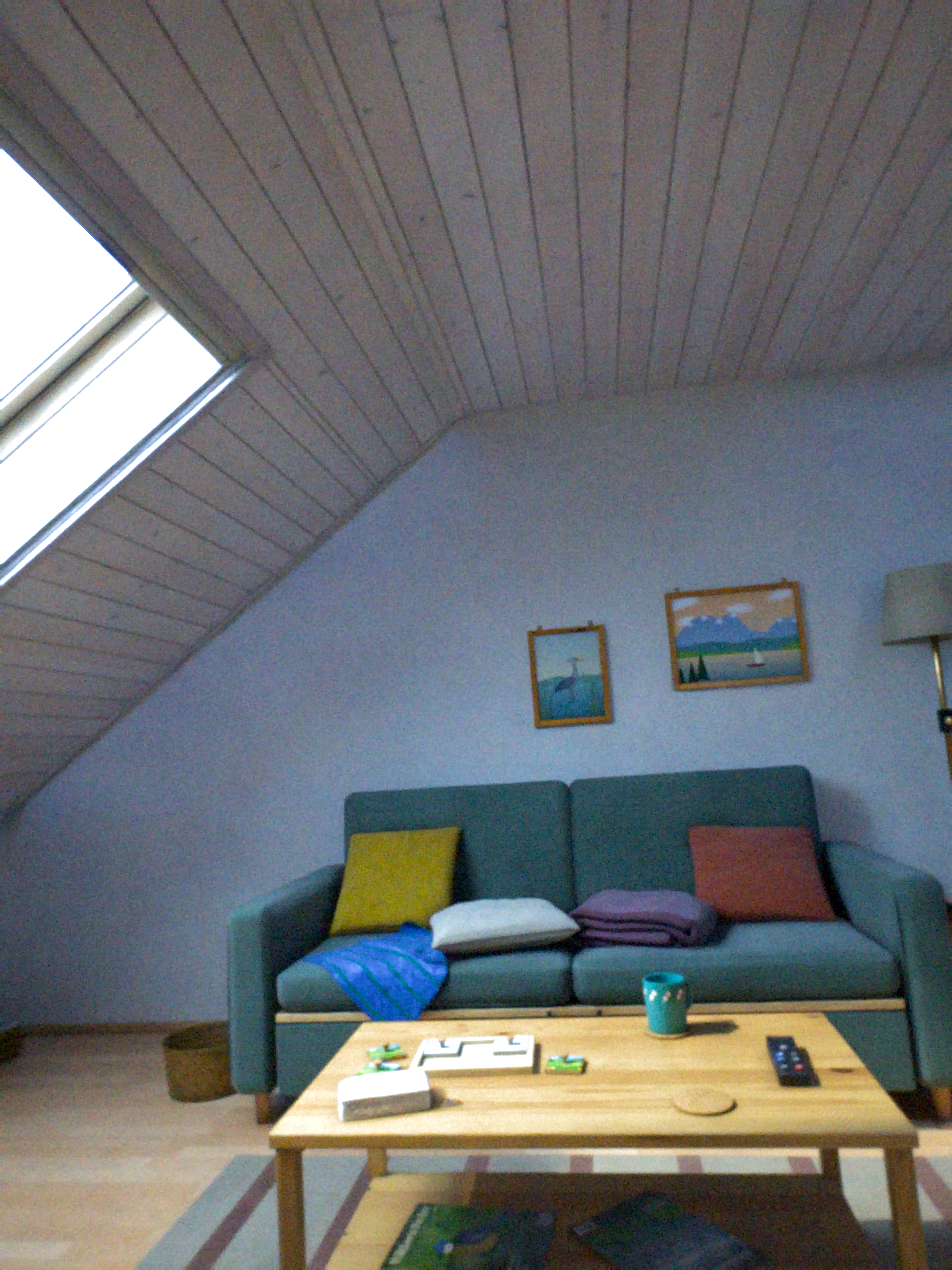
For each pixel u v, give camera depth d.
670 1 1.576
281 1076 2.357
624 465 3.328
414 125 1.847
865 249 2.445
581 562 3.307
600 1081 1.450
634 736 3.193
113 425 2.303
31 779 3.453
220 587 3.230
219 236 1.864
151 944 3.380
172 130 1.586
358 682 3.384
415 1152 2.185
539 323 2.746
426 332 2.731
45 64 1.346
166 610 3.082
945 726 2.802
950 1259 1.599
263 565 3.331
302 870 3.324
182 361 2.295
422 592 3.390
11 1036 3.121
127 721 3.515
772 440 3.252
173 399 2.261
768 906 2.562
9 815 3.543
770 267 2.506
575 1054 1.584
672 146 1.964
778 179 2.107
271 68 1.623
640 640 3.234
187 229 1.790
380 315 2.518
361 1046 1.708
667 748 3.169
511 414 3.425
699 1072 1.459
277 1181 1.330
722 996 2.212
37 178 1.511
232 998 2.408
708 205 2.192
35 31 1.299
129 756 3.494
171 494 2.522
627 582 3.269
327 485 3.159
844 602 3.138
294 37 1.585
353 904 2.820
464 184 2.047
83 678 3.066
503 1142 1.279
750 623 3.165
